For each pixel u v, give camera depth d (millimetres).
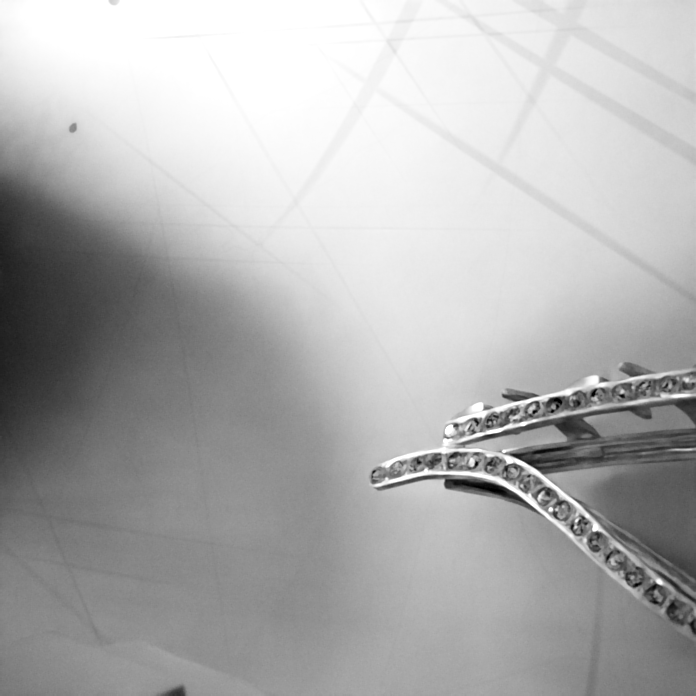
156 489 233
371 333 223
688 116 209
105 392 240
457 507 213
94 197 247
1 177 256
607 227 211
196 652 225
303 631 219
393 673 212
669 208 208
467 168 221
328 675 216
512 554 208
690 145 209
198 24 245
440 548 212
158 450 234
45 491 241
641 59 214
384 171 227
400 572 214
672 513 200
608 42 216
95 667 87
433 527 213
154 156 244
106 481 237
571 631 203
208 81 242
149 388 236
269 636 221
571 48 218
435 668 210
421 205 223
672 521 200
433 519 214
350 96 231
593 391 183
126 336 240
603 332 209
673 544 200
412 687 210
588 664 201
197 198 239
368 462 219
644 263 208
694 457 196
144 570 231
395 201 225
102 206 246
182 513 230
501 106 221
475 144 222
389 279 223
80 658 89
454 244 220
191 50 245
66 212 249
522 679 204
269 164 235
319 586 219
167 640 227
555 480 208
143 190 244
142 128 246
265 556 223
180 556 229
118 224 244
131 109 247
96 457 238
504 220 218
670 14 213
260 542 224
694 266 205
